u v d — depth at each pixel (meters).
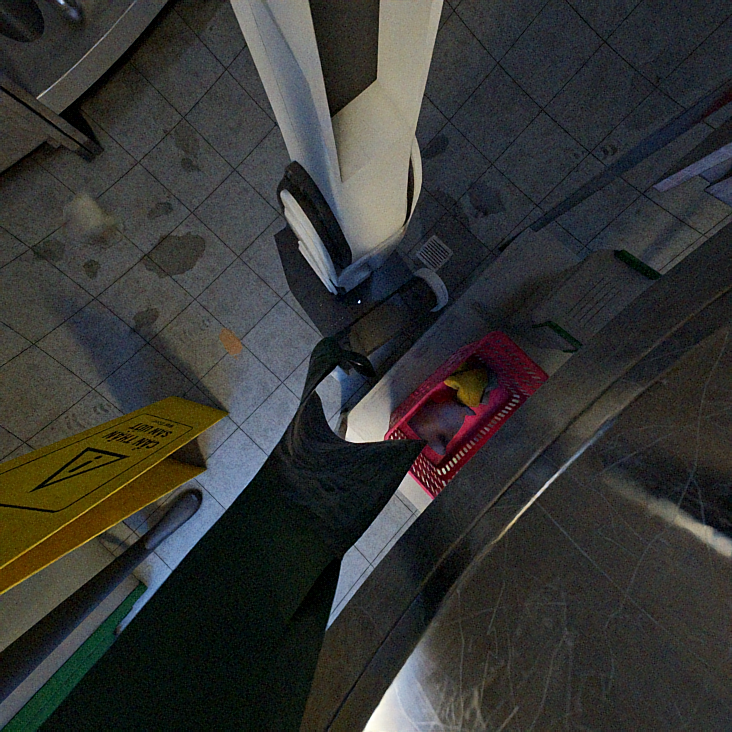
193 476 0.821
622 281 0.601
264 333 0.907
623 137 0.929
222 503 0.887
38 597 0.761
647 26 0.938
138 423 0.727
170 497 0.888
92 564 0.844
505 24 0.941
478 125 0.931
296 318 0.908
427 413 0.676
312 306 0.739
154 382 0.901
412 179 0.246
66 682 0.750
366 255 0.362
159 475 0.780
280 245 0.745
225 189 0.923
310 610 0.099
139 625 0.070
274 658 0.087
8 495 0.509
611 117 0.931
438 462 0.732
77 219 0.917
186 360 0.903
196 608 0.080
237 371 0.902
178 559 0.882
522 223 0.920
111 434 0.670
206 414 0.848
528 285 0.752
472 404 0.671
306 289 0.741
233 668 0.079
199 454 0.893
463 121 0.932
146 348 0.904
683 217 0.920
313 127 0.143
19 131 0.857
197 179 0.924
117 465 0.594
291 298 0.911
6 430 0.896
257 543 0.106
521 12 0.941
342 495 0.174
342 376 0.744
